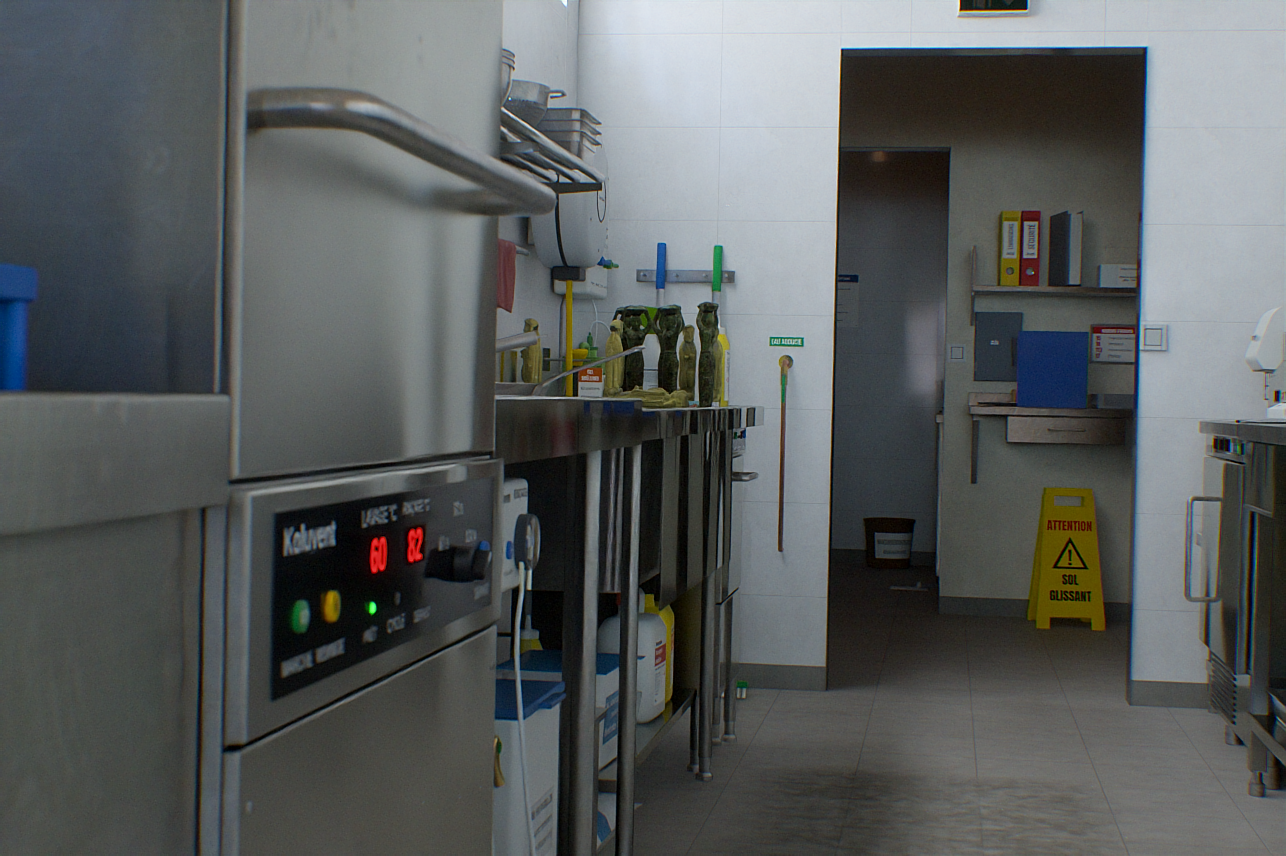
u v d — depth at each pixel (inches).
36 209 49.37
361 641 58.01
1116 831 166.61
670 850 155.97
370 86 59.03
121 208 49.02
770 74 242.85
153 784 45.97
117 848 44.04
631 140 245.64
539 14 223.18
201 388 48.75
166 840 46.83
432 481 65.81
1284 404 191.43
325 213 55.09
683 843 158.51
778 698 236.11
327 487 54.64
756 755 198.19
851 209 433.38
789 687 243.13
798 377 242.79
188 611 47.84
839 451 434.46
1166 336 235.41
